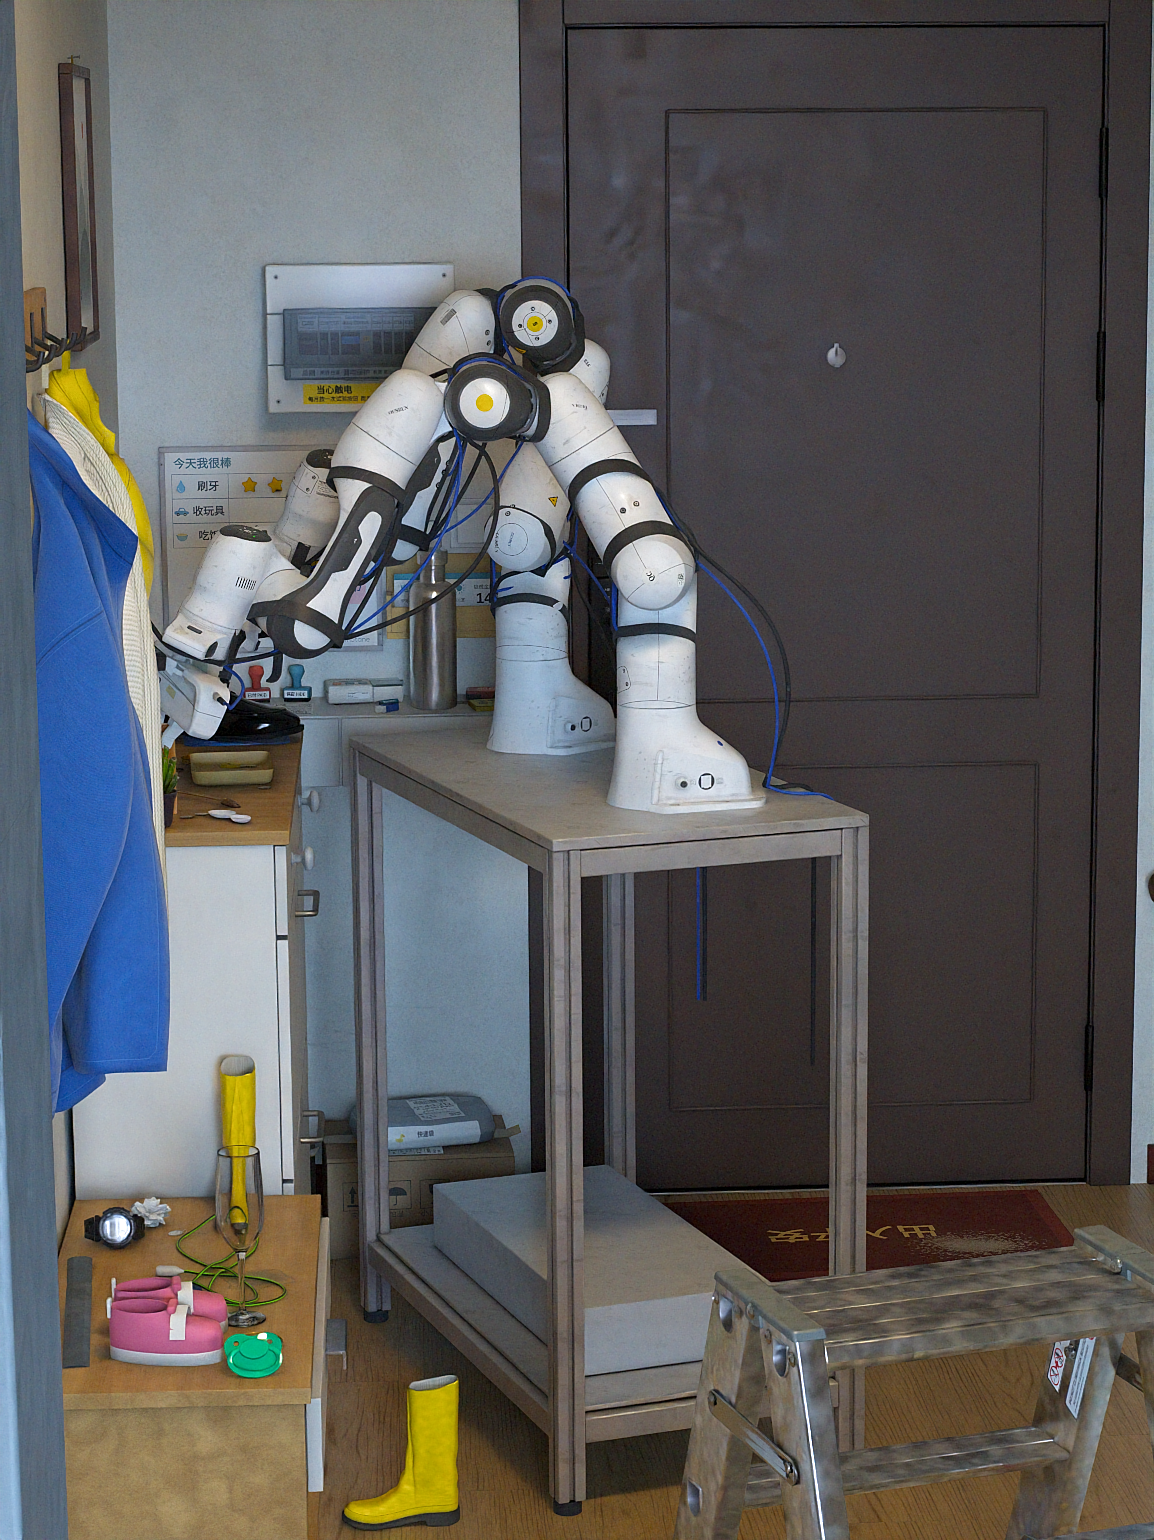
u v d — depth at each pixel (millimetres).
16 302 783
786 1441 3280
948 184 6033
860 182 6025
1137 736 6208
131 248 5975
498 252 6011
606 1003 5715
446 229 5999
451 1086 6262
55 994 3960
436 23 5939
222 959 4780
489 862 6195
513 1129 6089
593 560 6086
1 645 741
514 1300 5194
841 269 6049
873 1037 6289
